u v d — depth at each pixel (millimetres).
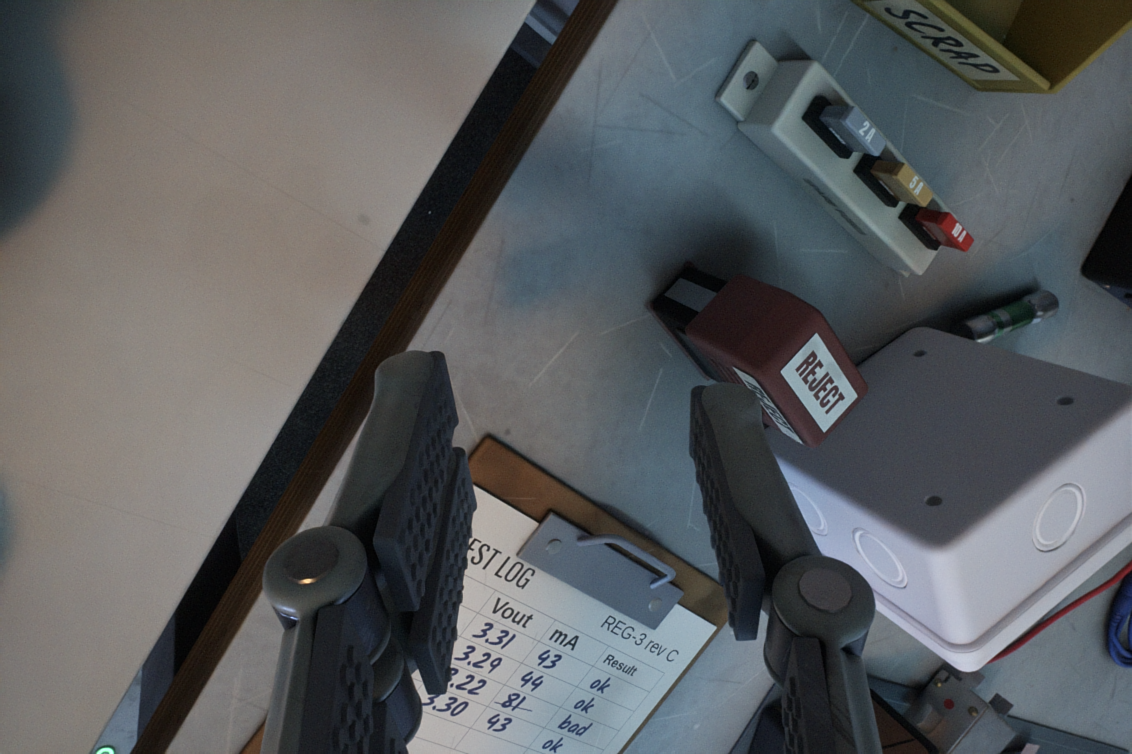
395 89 202
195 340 202
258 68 187
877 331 312
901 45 268
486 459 250
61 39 169
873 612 110
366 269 215
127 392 199
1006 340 351
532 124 229
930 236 272
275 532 248
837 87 238
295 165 198
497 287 234
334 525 116
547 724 302
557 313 246
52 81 171
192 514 218
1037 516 232
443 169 1098
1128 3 248
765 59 242
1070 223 342
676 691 336
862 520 247
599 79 225
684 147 245
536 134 224
